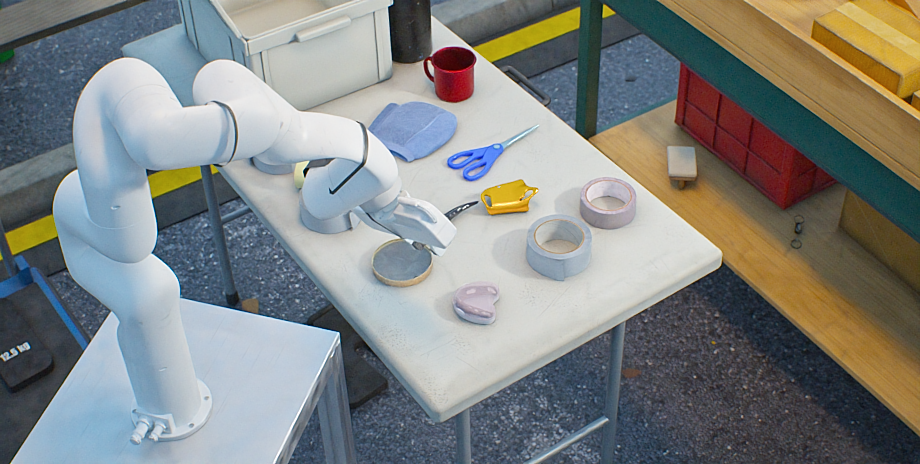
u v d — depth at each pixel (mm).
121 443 1909
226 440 1910
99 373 2014
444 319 2108
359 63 2533
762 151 2969
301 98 2506
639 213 2285
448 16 3912
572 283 2161
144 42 2729
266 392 1977
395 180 1827
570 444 2505
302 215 2279
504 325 2095
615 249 2218
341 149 1741
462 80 2501
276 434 1916
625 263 2192
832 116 2319
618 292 2142
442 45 2685
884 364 2631
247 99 1578
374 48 2532
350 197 1818
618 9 2854
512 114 2505
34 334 2901
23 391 2806
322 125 1742
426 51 2630
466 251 2225
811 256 2874
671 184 3069
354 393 2925
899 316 2730
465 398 1995
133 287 1724
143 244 1689
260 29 2739
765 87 2511
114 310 1750
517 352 2051
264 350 2042
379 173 1788
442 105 2533
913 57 2276
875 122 2225
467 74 2500
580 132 3205
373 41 2520
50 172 3419
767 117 2543
